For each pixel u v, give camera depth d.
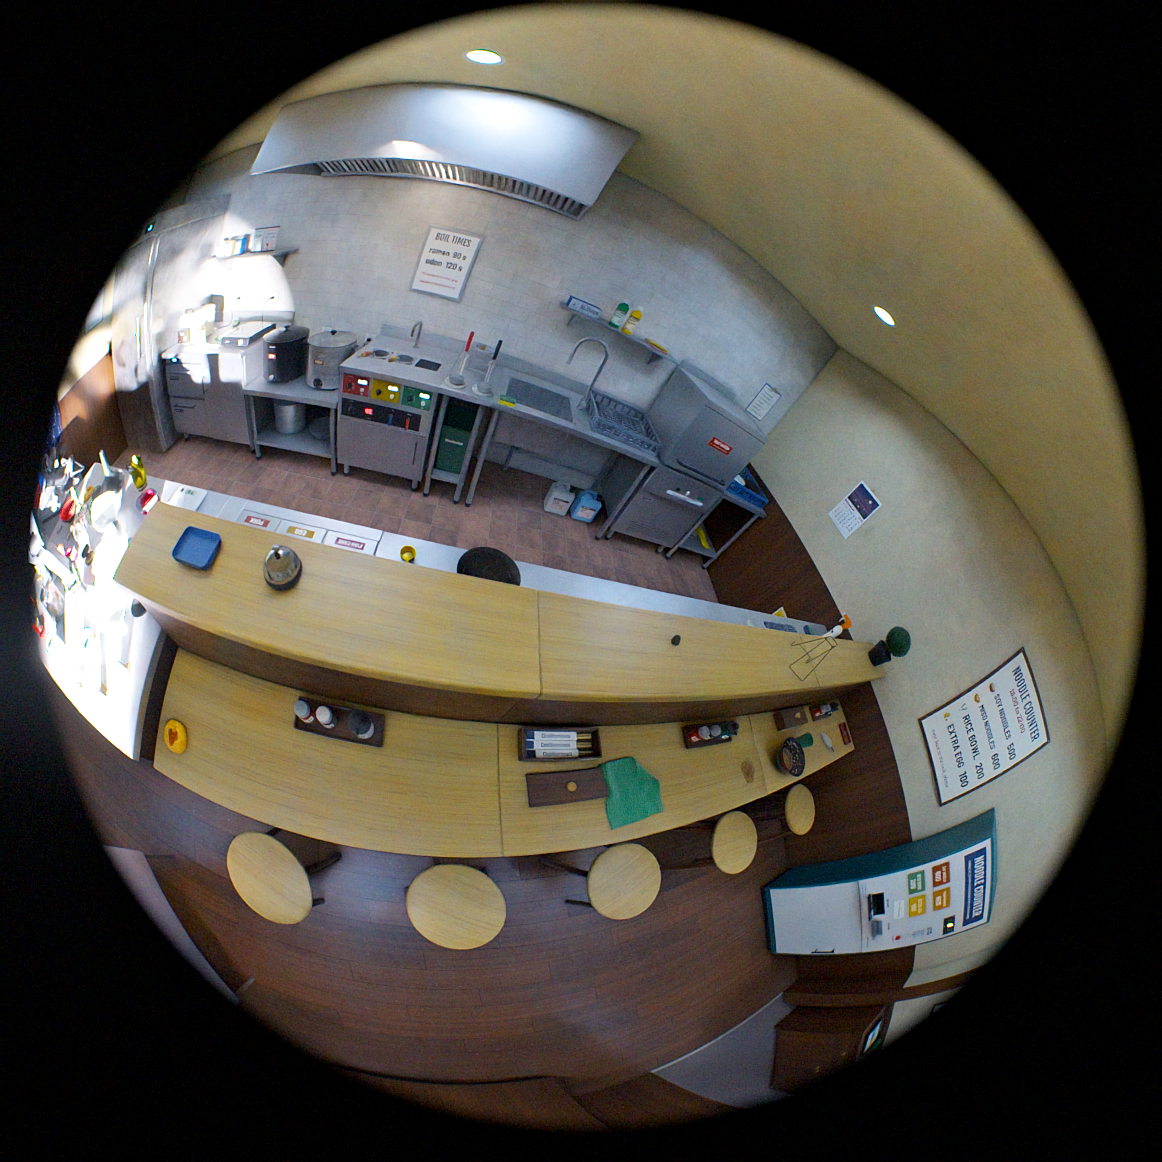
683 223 1.381
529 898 1.040
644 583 2.709
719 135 0.405
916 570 1.443
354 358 1.424
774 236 1.004
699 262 1.605
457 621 0.610
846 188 0.326
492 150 0.599
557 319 1.908
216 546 0.389
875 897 0.753
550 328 1.954
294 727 0.569
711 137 0.437
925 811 0.921
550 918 1.000
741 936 1.123
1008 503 0.841
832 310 1.407
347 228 1.036
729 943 1.079
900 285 0.579
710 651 0.885
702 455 2.175
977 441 0.905
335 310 1.474
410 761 0.697
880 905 0.694
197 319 0.700
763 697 1.089
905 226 0.285
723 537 3.151
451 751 0.766
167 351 0.632
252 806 0.390
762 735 1.285
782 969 0.921
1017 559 0.781
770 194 0.639
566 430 1.930
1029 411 0.327
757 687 0.885
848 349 1.856
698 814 0.935
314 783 0.530
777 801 1.910
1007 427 0.532
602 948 0.948
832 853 1.337
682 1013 0.668
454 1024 0.399
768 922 1.195
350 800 0.557
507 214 1.277
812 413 2.319
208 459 1.339
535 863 1.170
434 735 0.770
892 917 0.551
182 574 0.326
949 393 0.887
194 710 0.407
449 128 0.451
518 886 1.064
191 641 0.429
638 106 0.374
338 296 1.403
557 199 1.235
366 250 1.220
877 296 0.802
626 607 0.840
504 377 1.996
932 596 1.316
